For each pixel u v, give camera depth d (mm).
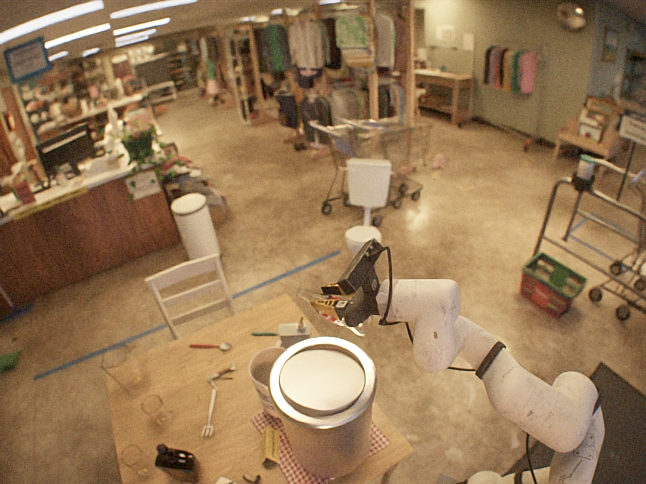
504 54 4464
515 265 2673
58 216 2674
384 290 588
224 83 8151
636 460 1190
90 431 1750
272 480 912
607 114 3581
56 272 2874
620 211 3167
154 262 3200
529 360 1919
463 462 1487
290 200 3958
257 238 3374
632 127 1507
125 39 8501
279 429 1056
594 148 3656
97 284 2984
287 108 5369
